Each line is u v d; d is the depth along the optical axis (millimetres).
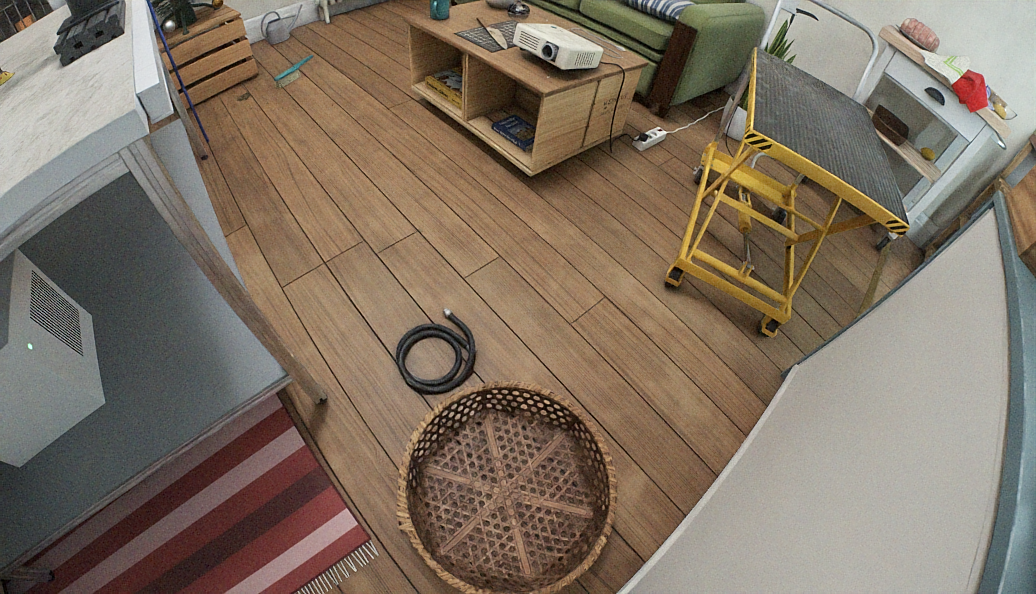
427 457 959
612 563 862
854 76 1486
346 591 794
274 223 1344
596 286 1280
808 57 1635
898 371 506
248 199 1404
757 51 1053
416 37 1511
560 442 1007
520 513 920
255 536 828
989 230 430
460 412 987
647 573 770
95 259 952
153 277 931
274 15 2160
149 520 801
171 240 1001
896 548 262
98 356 797
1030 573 117
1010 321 272
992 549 148
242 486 887
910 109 1324
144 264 952
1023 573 119
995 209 419
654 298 1270
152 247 985
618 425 1048
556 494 938
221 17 1568
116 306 876
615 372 1129
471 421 1034
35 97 346
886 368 554
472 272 1277
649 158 1664
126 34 433
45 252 956
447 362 1115
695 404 1088
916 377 441
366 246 1308
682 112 1926
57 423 652
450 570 841
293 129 1644
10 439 559
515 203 1449
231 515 846
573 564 794
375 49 2095
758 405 1092
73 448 669
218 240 1007
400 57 2037
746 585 447
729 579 497
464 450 983
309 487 908
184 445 736
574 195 1493
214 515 839
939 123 1226
